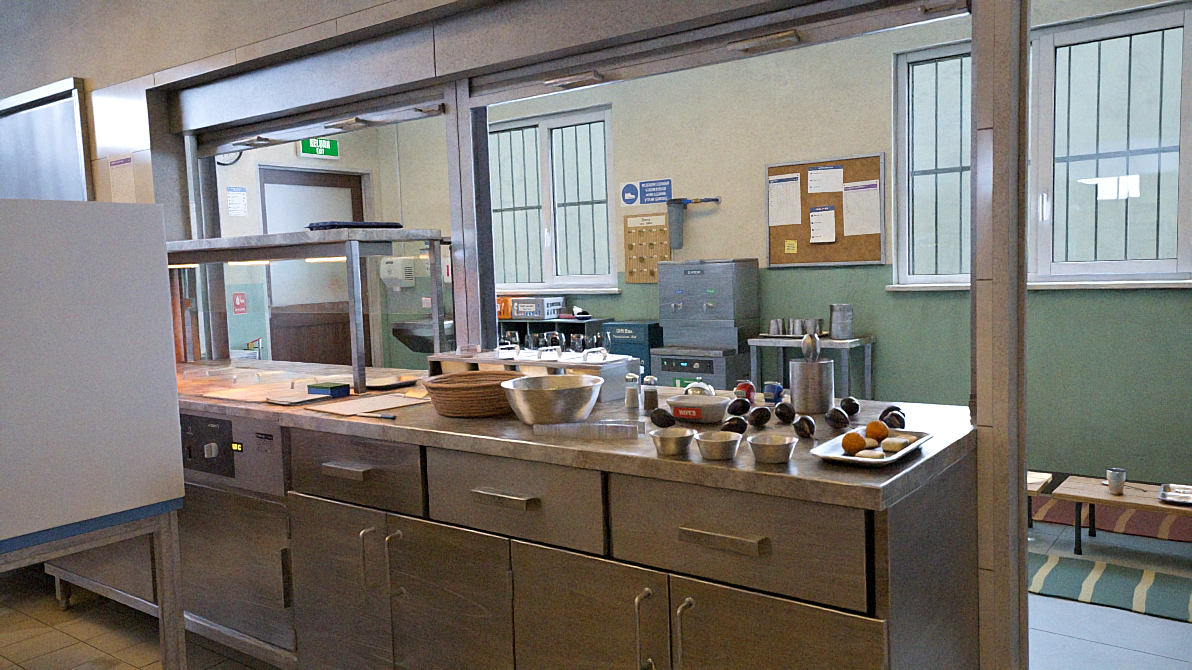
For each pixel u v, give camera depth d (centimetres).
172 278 385.1
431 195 717.7
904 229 499.5
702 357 518.9
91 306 196.0
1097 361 441.6
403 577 216.2
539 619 189.9
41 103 433.3
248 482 256.2
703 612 164.5
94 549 320.0
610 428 184.7
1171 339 422.7
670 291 541.4
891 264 497.9
